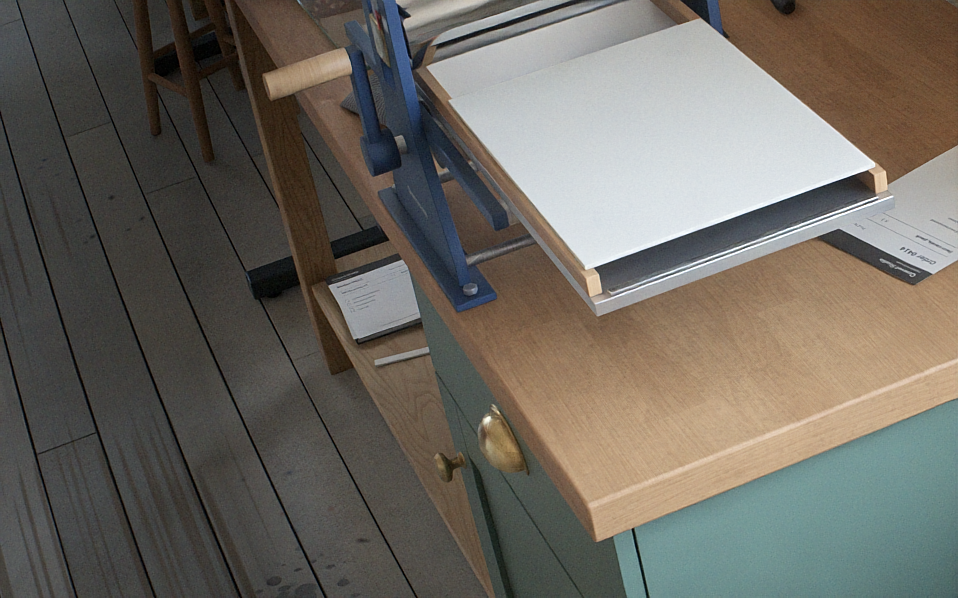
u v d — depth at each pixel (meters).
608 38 1.941
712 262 1.588
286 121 3.174
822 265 1.871
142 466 3.244
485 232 1.981
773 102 1.750
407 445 2.923
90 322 3.641
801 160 1.661
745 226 1.626
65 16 4.888
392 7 1.785
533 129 1.754
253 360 3.480
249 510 3.120
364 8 1.870
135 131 4.288
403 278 3.284
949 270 1.844
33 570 3.033
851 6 2.324
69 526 3.122
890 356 1.741
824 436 1.694
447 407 2.219
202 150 4.115
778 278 1.860
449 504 2.798
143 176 4.106
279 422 3.315
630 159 1.691
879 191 1.648
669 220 1.603
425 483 2.844
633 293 1.566
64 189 4.099
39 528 3.123
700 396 1.718
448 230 1.870
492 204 1.725
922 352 1.741
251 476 3.195
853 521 1.780
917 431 1.769
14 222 4.002
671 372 1.752
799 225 1.613
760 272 1.871
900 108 2.108
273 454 3.241
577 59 1.860
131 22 4.798
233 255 3.793
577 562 1.839
